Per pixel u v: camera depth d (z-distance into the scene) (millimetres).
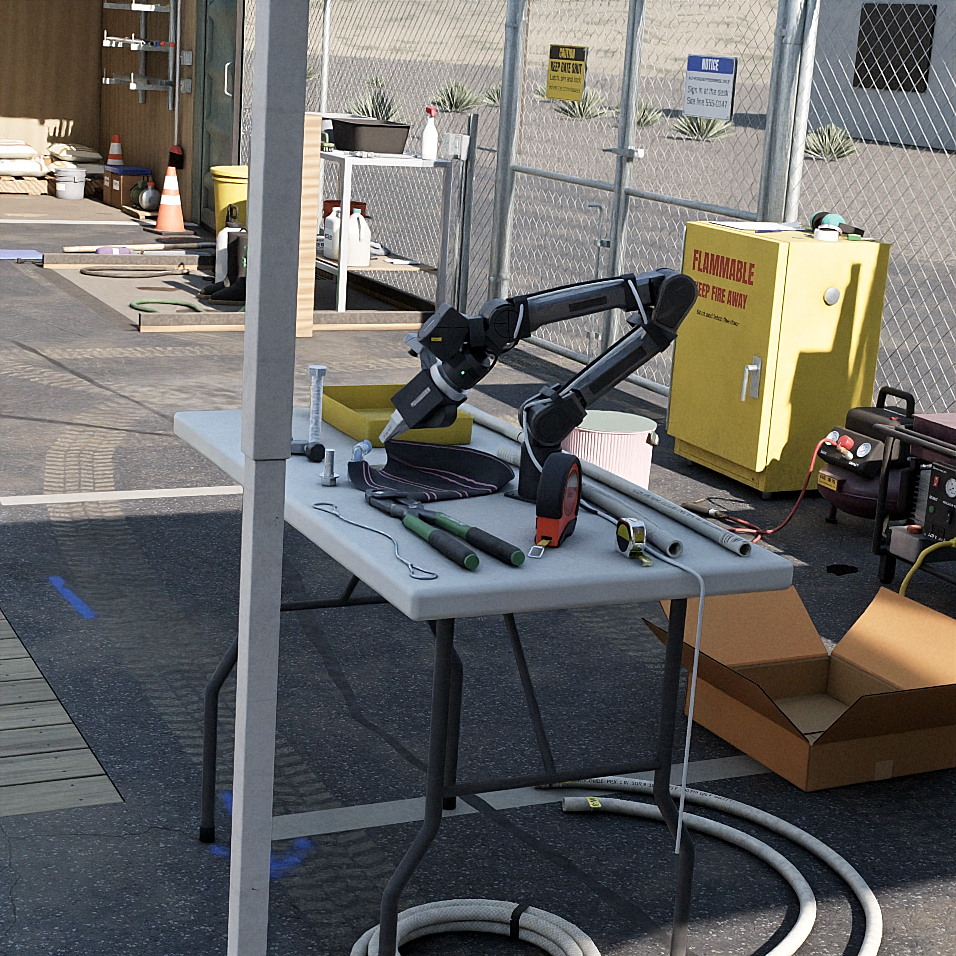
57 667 4259
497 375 8300
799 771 3839
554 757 3923
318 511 2698
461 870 3363
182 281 10539
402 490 2844
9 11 15342
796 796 3802
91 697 4087
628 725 4136
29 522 5438
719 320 6398
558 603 2444
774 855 3452
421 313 9413
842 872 3418
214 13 12737
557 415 2799
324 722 4033
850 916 3285
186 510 5685
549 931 3064
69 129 15794
